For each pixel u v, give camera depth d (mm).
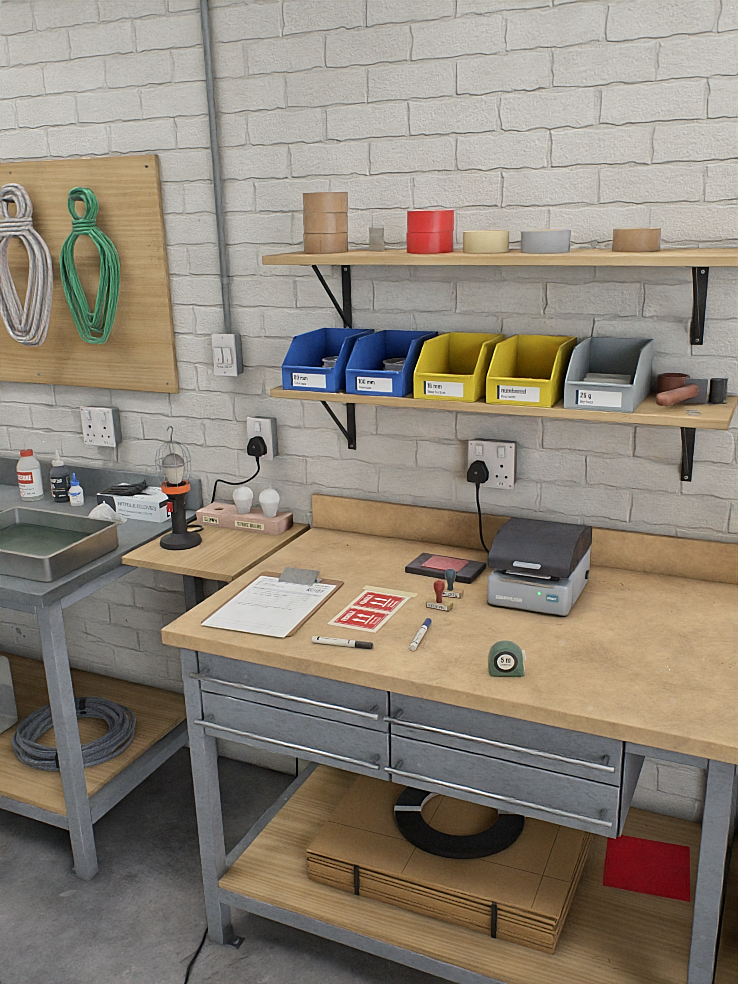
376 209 2367
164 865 2659
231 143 2485
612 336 2209
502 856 2213
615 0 2000
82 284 2814
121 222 2688
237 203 2530
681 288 2112
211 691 2123
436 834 2271
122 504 2827
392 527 2598
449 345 2369
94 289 2800
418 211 2128
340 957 2319
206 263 2627
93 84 2614
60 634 2396
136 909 2496
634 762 1876
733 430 2154
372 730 1960
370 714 1896
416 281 2377
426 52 2200
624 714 1696
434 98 2223
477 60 2156
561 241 2034
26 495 3013
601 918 2153
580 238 2175
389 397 2215
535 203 2195
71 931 2426
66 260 2749
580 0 2028
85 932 2422
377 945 2134
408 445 2524
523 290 2267
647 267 2130
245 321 2629
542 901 2069
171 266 2680
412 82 2235
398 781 1968
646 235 1981
